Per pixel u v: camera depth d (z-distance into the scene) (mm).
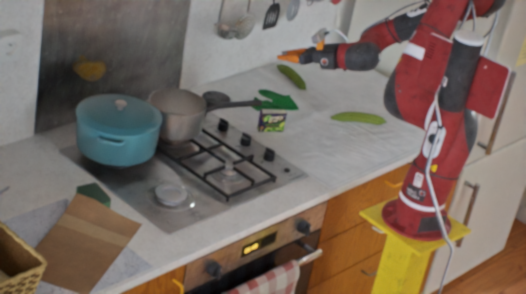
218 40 3733
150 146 3171
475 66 2923
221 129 3501
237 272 3156
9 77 3119
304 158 3459
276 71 3970
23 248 2591
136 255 2870
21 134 3261
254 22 3747
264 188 3254
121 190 3115
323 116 3727
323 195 3291
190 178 3232
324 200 3310
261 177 3305
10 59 3039
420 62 3145
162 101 3431
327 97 3858
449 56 2934
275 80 3879
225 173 3255
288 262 3256
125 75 3484
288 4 3928
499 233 4596
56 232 2887
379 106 3866
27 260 2586
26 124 3256
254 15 3732
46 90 3260
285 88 3836
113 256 2843
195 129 3335
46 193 3049
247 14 3695
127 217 3015
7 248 2633
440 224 3075
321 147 3539
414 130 3753
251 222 3097
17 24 3048
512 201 4531
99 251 2851
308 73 4001
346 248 3591
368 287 3859
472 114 3074
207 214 3083
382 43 3462
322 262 3514
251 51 3899
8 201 2985
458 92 2947
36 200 3012
